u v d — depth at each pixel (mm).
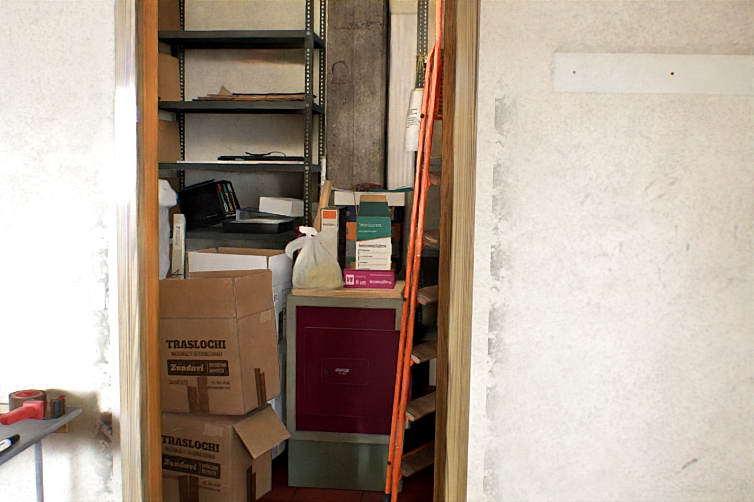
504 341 2309
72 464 2477
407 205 4272
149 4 2364
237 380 3327
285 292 3871
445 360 2492
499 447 2340
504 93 2243
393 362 3588
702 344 2255
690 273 2240
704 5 2168
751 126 2186
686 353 2262
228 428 3343
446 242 2457
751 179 2199
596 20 2200
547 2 2208
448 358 2280
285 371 3950
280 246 4496
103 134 2366
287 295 3627
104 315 2420
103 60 2345
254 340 3435
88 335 2431
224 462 3362
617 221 2246
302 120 4417
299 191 4456
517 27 2222
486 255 2291
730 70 2177
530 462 2335
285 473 3884
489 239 2285
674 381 2272
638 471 2307
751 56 2168
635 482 2311
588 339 2285
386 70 4275
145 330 2413
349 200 3998
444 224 2453
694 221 2225
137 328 2360
